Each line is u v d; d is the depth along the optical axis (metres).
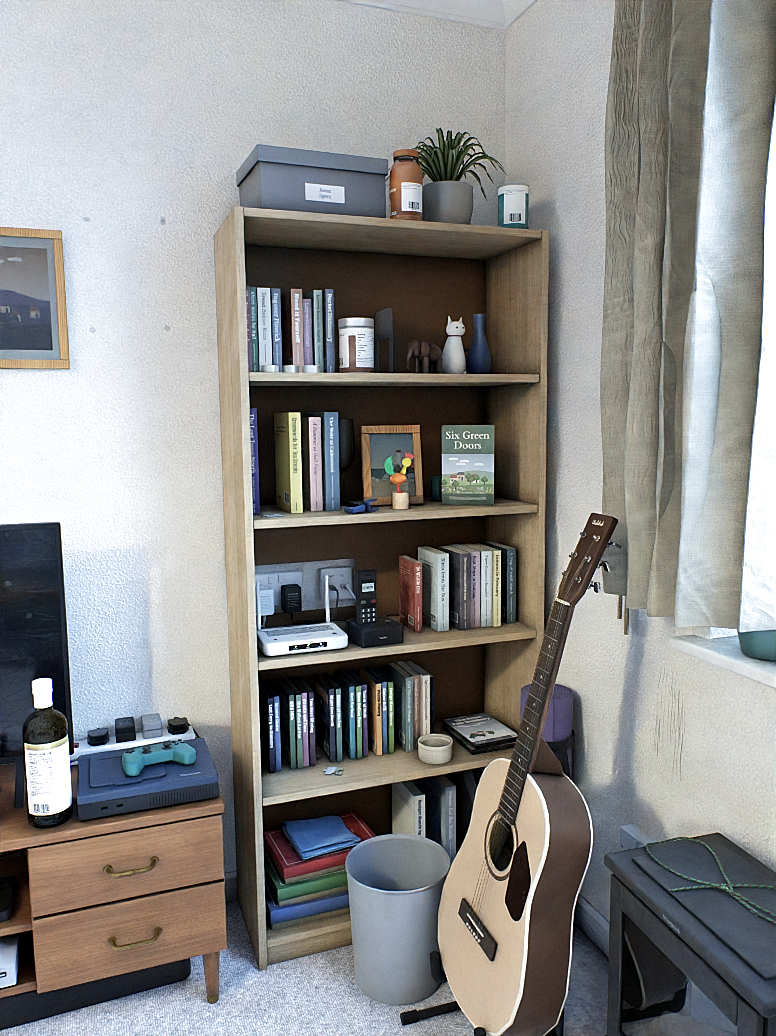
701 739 1.617
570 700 1.965
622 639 1.843
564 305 1.993
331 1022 1.739
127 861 1.655
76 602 1.970
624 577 1.641
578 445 1.968
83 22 1.836
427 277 2.164
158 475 2.004
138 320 1.947
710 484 1.359
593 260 1.871
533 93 2.075
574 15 1.890
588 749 1.997
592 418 1.907
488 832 1.633
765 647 1.424
